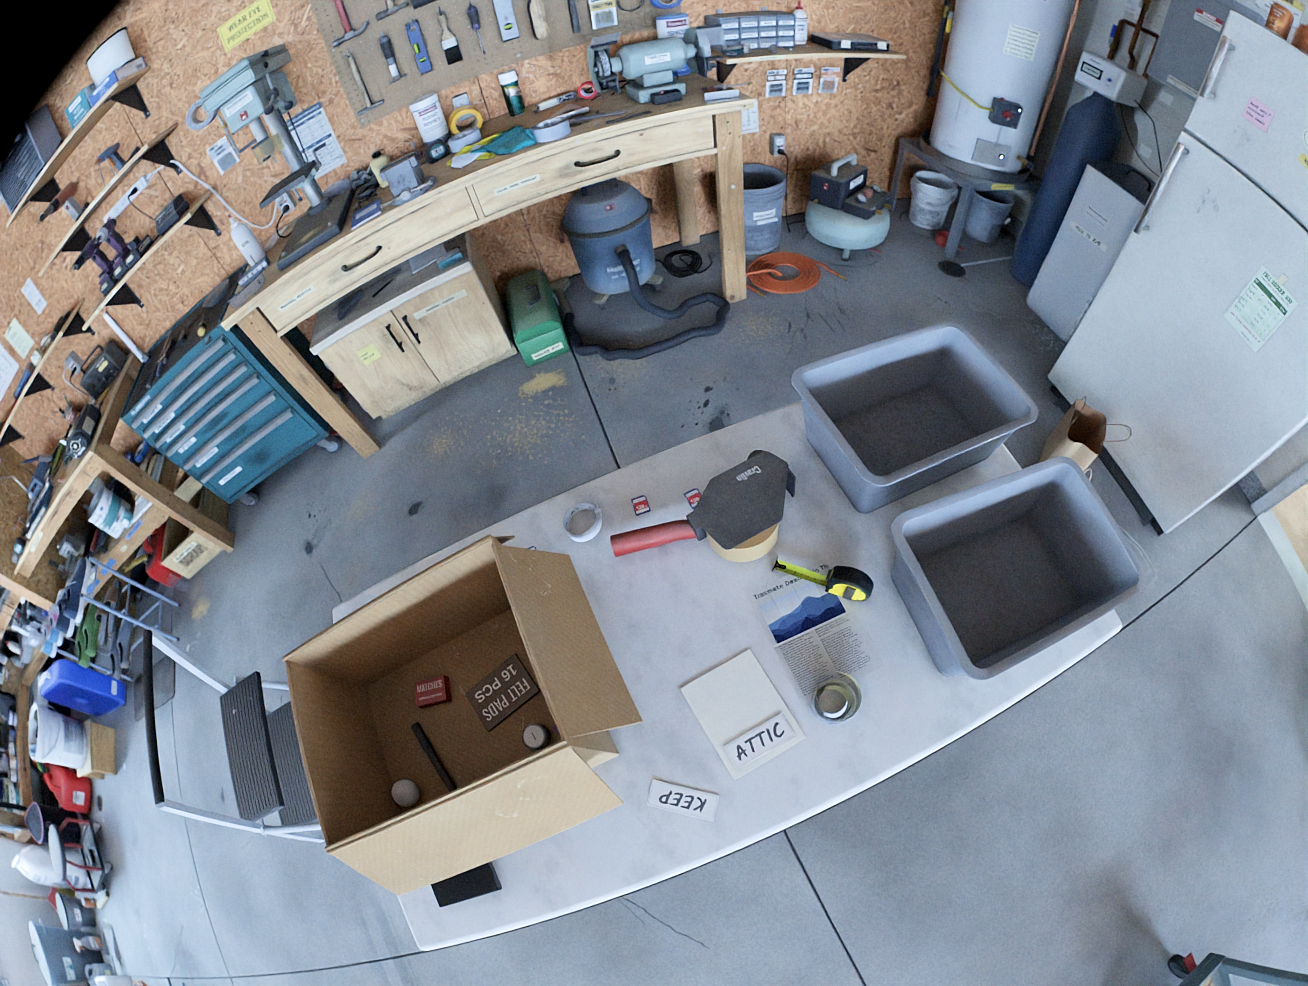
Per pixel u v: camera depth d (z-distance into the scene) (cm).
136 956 80.8
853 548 77.0
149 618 150.2
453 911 57.4
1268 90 37.7
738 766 65.6
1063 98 142.3
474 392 185.4
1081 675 142.2
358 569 157.7
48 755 73.3
